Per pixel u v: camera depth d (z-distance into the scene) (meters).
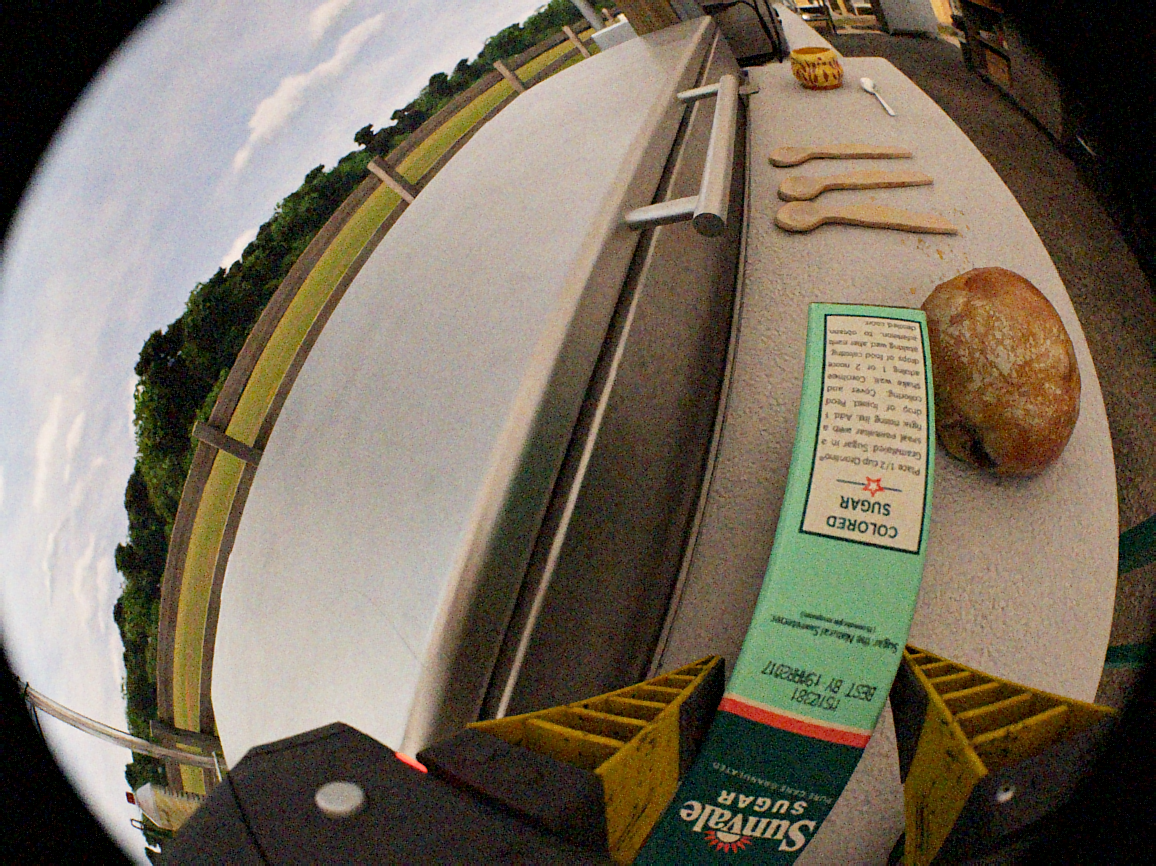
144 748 0.130
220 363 35.934
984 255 0.127
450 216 0.260
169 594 1.370
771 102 0.305
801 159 0.236
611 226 0.134
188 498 1.554
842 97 0.246
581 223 0.137
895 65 1.260
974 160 0.135
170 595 1.375
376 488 0.138
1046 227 0.521
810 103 0.269
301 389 0.317
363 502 0.141
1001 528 0.095
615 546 0.147
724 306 0.238
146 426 27.116
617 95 0.215
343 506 0.151
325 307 2.241
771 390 0.190
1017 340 0.072
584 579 0.133
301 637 0.135
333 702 0.105
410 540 0.112
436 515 0.110
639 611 0.171
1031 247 0.101
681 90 0.190
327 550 0.146
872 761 0.089
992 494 0.103
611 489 0.142
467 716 0.095
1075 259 0.416
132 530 38.610
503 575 0.105
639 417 0.154
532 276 0.137
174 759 0.163
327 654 0.118
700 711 0.074
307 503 0.183
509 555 0.106
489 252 0.173
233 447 1.753
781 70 0.334
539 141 0.241
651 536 0.172
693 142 0.197
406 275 0.246
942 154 0.157
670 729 0.061
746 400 0.196
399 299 0.227
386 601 0.108
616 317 0.149
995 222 0.122
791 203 0.221
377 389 0.179
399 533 0.117
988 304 0.082
